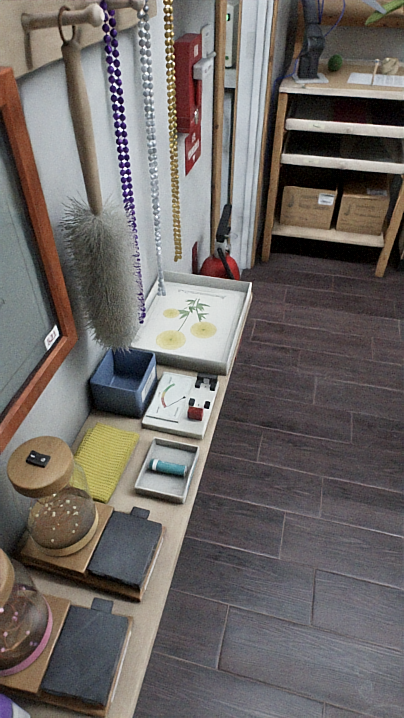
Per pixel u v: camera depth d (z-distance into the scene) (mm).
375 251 2765
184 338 813
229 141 2407
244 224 2440
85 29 476
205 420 673
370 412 1853
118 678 450
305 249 2783
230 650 1246
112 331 568
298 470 1658
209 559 1425
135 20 587
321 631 1280
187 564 1414
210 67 851
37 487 419
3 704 367
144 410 703
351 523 1510
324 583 1373
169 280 943
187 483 593
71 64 391
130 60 634
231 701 1164
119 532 529
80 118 418
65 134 505
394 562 1418
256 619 1302
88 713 425
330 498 1576
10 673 418
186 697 1170
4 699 371
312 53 2071
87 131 427
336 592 1354
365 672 1209
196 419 671
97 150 584
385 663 1224
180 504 589
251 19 1851
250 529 1495
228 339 811
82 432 672
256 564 1414
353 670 1213
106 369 715
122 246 490
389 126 2082
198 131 1034
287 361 2070
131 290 549
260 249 2783
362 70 2291
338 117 2258
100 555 510
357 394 1924
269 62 1939
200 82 854
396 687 1186
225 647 1251
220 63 1074
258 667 1218
